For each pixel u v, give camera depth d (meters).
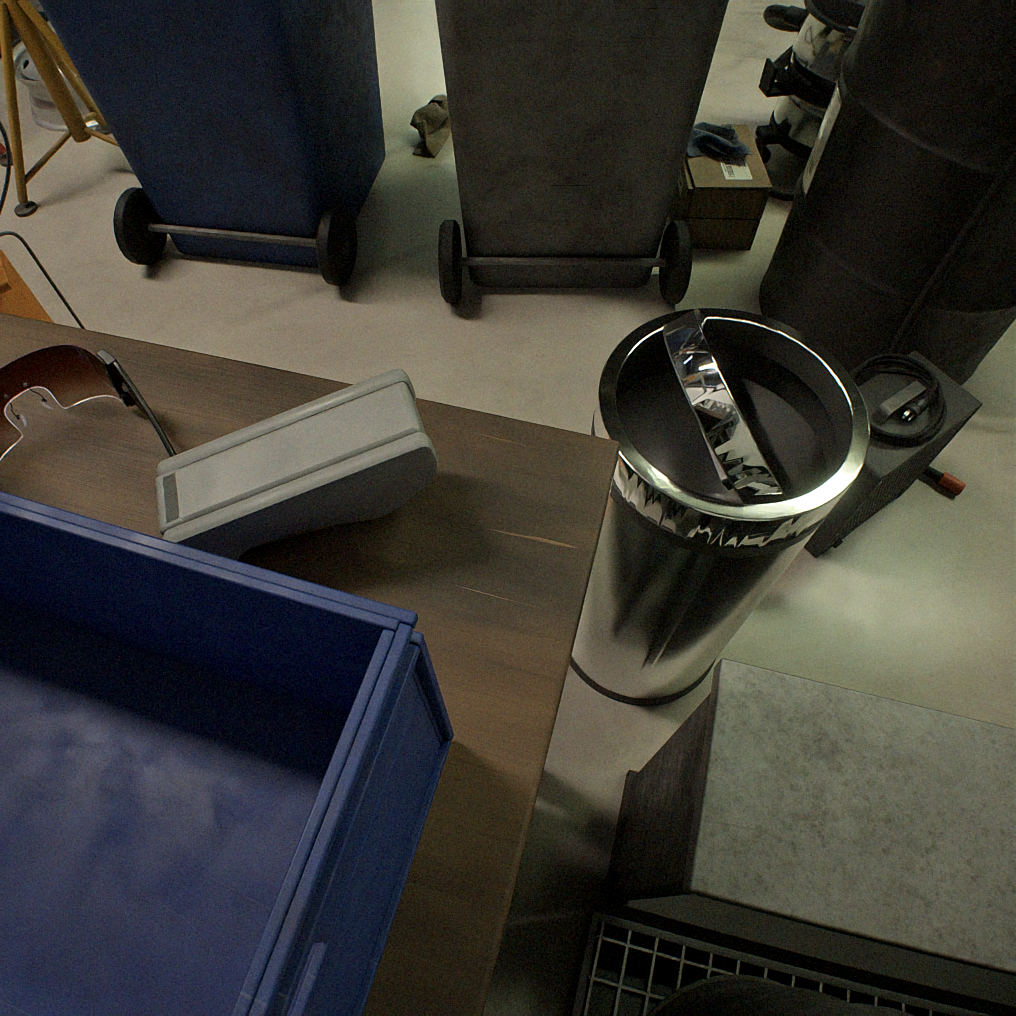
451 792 0.341
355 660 0.249
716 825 0.586
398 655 0.202
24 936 0.301
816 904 0.553
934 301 1.353
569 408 1.606
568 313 1.763
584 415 1.595
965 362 1.518
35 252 1.923
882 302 1.410
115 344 0.498
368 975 0.290
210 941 0.302
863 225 1.332
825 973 1.035
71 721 0.353
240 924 0.306
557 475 0.435
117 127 1.555
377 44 2.499
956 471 1.510
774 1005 0.699
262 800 0.333
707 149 1.799
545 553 0.408
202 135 1.540
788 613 1.344
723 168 1.754
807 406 0.866
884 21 1.128
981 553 1.405
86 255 1.910
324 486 0.352
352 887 0.230
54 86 1.851
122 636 0.355
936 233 1.244
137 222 1.762
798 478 0.937
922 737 0.620
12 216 2.014
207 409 0.465
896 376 1.261
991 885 0.556
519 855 0.327
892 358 1.254
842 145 1.308
